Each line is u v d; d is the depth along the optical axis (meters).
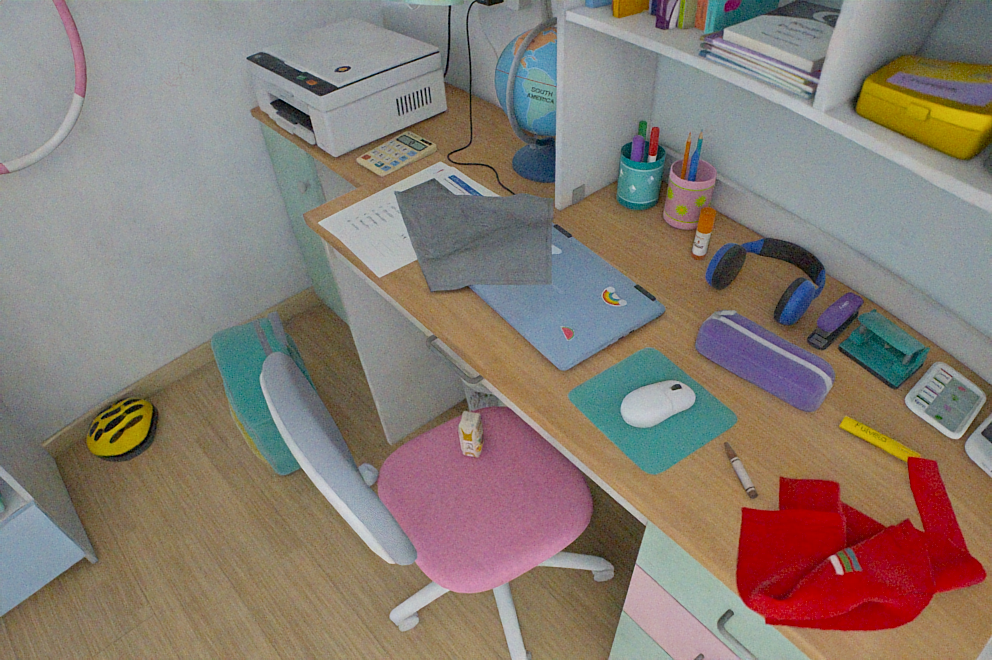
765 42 0.715
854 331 0.947
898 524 0.783
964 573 0.728
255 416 1.538
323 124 1.327
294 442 0.831
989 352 0.895
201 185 1.655
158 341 1.873
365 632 1.510
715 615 0.887
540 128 1.136
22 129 1.293
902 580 0.729
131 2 1.283
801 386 0.862
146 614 1.549
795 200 1.050
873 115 0.678
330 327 2.104
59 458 1.836
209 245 1.790
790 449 0.864
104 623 1.536
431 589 1.454
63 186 1.398
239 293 1.959
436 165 1.286
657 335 0.995
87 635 1.517
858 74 0.690
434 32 1.536
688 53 0.787
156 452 1.834
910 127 0.655
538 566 1.592
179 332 1.903
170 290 1.796
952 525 0.786
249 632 1.519
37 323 1.562
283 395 0.860
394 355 1.595
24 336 1.556
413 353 1.636
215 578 1.601
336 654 1.482
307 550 1.639
